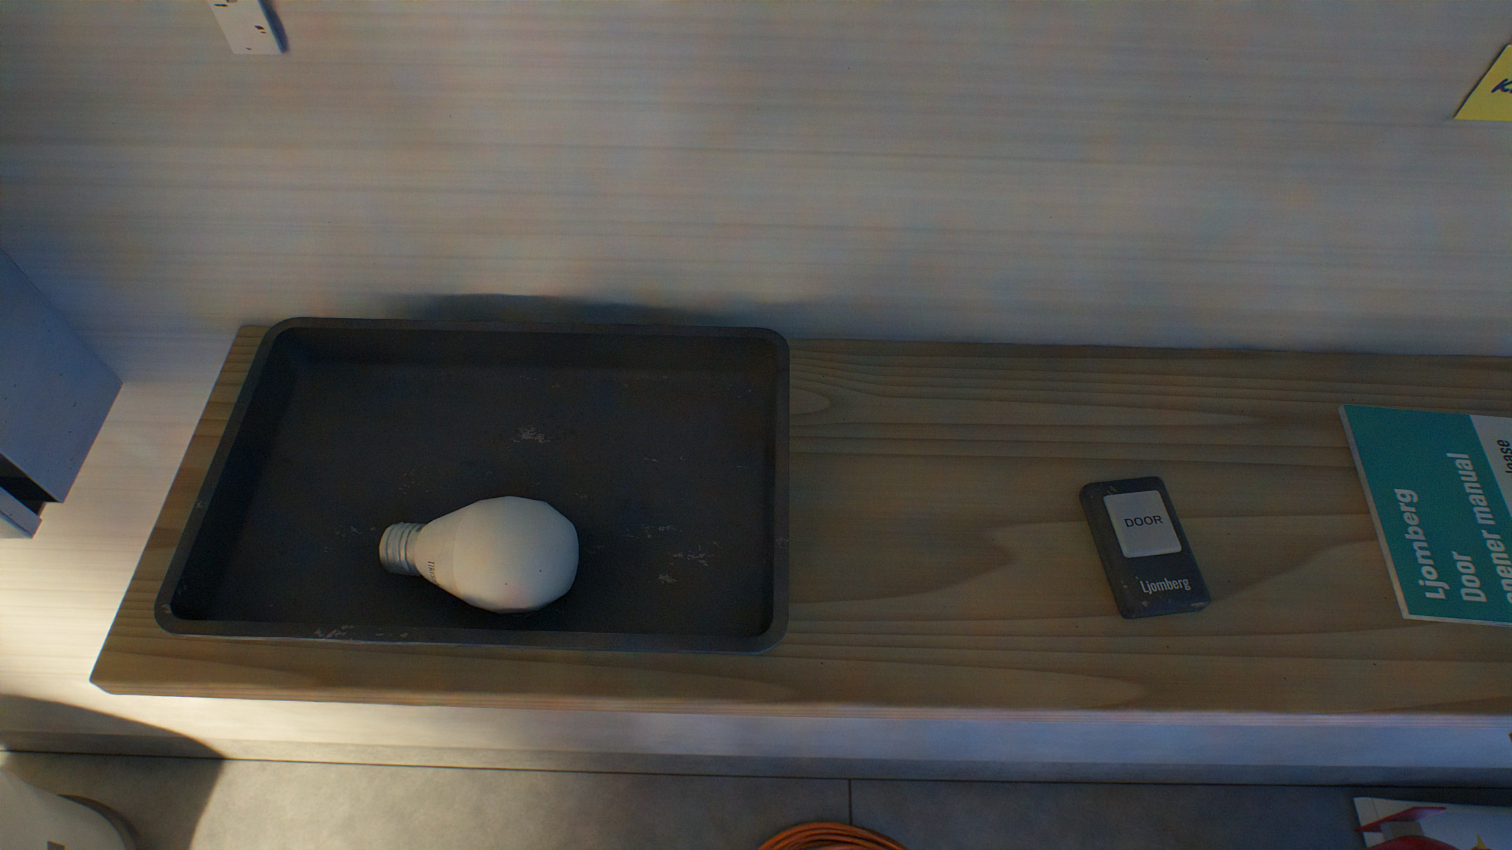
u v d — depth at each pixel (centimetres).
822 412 56.7
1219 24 41.5
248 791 149.7
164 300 58.3
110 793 149.0
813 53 43.2
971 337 59.9
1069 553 51.5
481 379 57.3
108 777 150.4
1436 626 49.3
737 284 56.2
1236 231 51.8
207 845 144.9
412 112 46.3
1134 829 148.6
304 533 51.1
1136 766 144.5
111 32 42.8
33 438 57.4
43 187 50.7
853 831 144.9
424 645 44.7
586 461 54.1
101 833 132.3
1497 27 41.3
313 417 55.5
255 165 49.2
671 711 47.8
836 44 42.8
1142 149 47.3
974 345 59.8
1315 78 43.7
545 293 57.2
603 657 47.8
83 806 136.9
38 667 117.4
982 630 48.9
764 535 51.0
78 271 56.2
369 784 150.7
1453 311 56.8
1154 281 55.3
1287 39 42.0
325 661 47.4
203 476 53.4
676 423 55.7
